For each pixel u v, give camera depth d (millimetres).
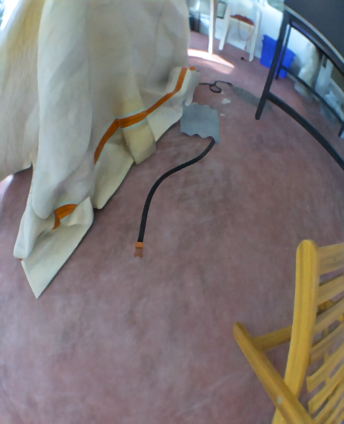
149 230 741
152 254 695
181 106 1180
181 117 1113
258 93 1498
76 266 649
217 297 628
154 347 541
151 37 905
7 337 462
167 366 514
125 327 565
